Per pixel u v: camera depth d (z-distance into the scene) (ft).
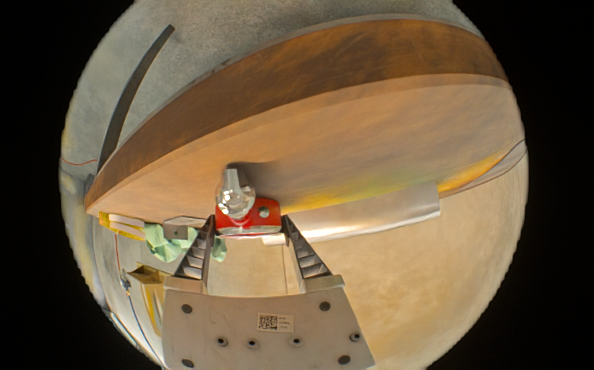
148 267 2.590
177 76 2.741
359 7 1.855
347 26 0.207
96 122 2.810
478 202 1.244
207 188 0.412
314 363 0.183
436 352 0.736
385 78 0.166
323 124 0.223
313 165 0.344
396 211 0.638
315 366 0.177
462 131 0.244
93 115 2.519
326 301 0.305
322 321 0.264
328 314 0.278
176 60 2.395
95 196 0.515
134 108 3.085
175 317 0.213
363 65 0.179
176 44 2.086
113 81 2.084
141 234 0.832
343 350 0.205
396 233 1.548
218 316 0.246
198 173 0.324
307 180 0.423
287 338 0.229
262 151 0.274
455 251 1.239
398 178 0.493
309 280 0.386
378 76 0.169
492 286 0.730
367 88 0.174
